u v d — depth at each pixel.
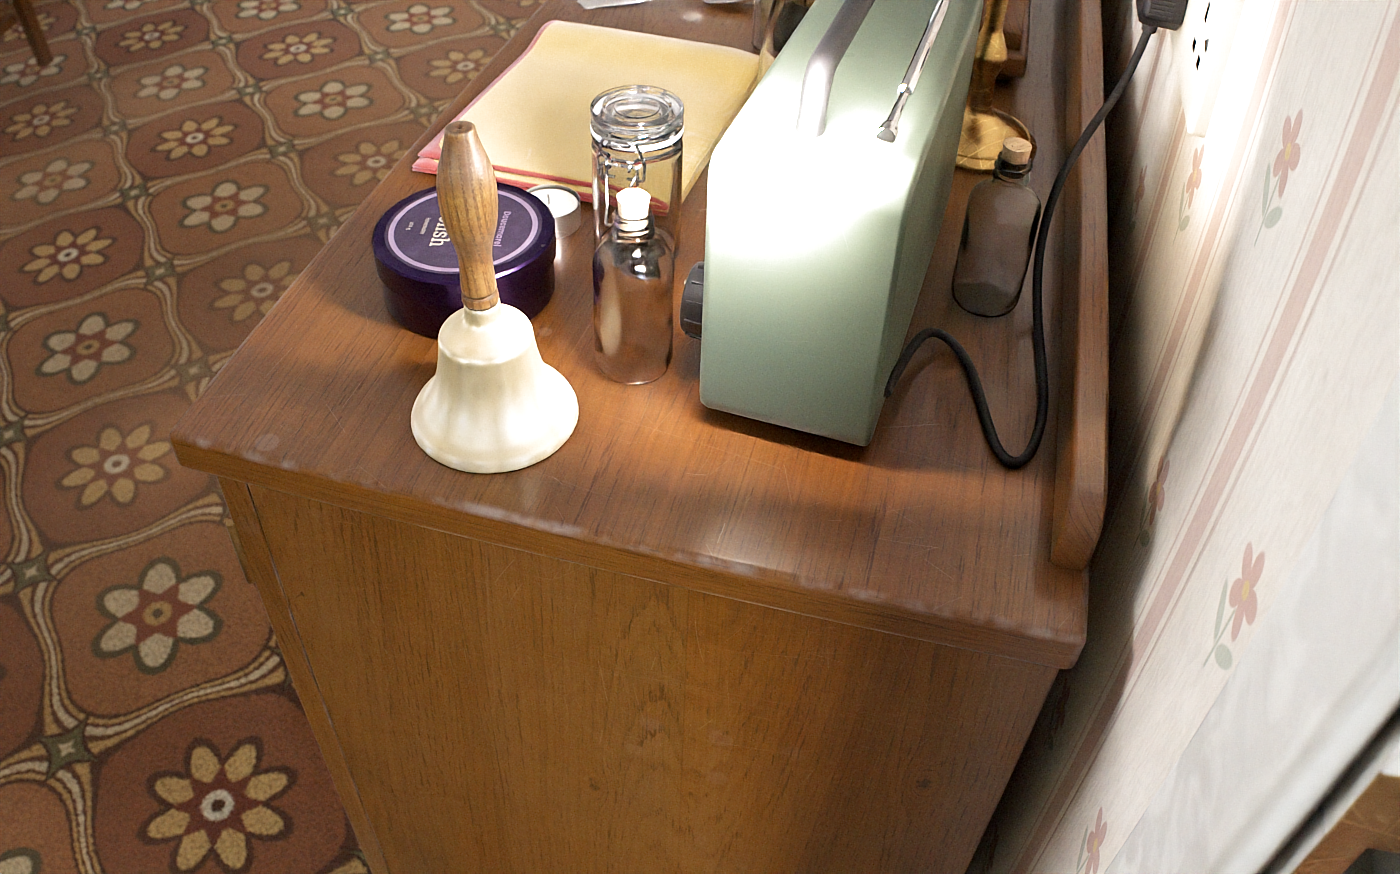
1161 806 0.341
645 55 0.843
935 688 0.547
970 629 0.497
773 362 0.534
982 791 0.595
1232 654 0.350
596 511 0.533
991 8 0.717
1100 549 0.611
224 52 2.765
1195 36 0.538
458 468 0.549
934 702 0.554
